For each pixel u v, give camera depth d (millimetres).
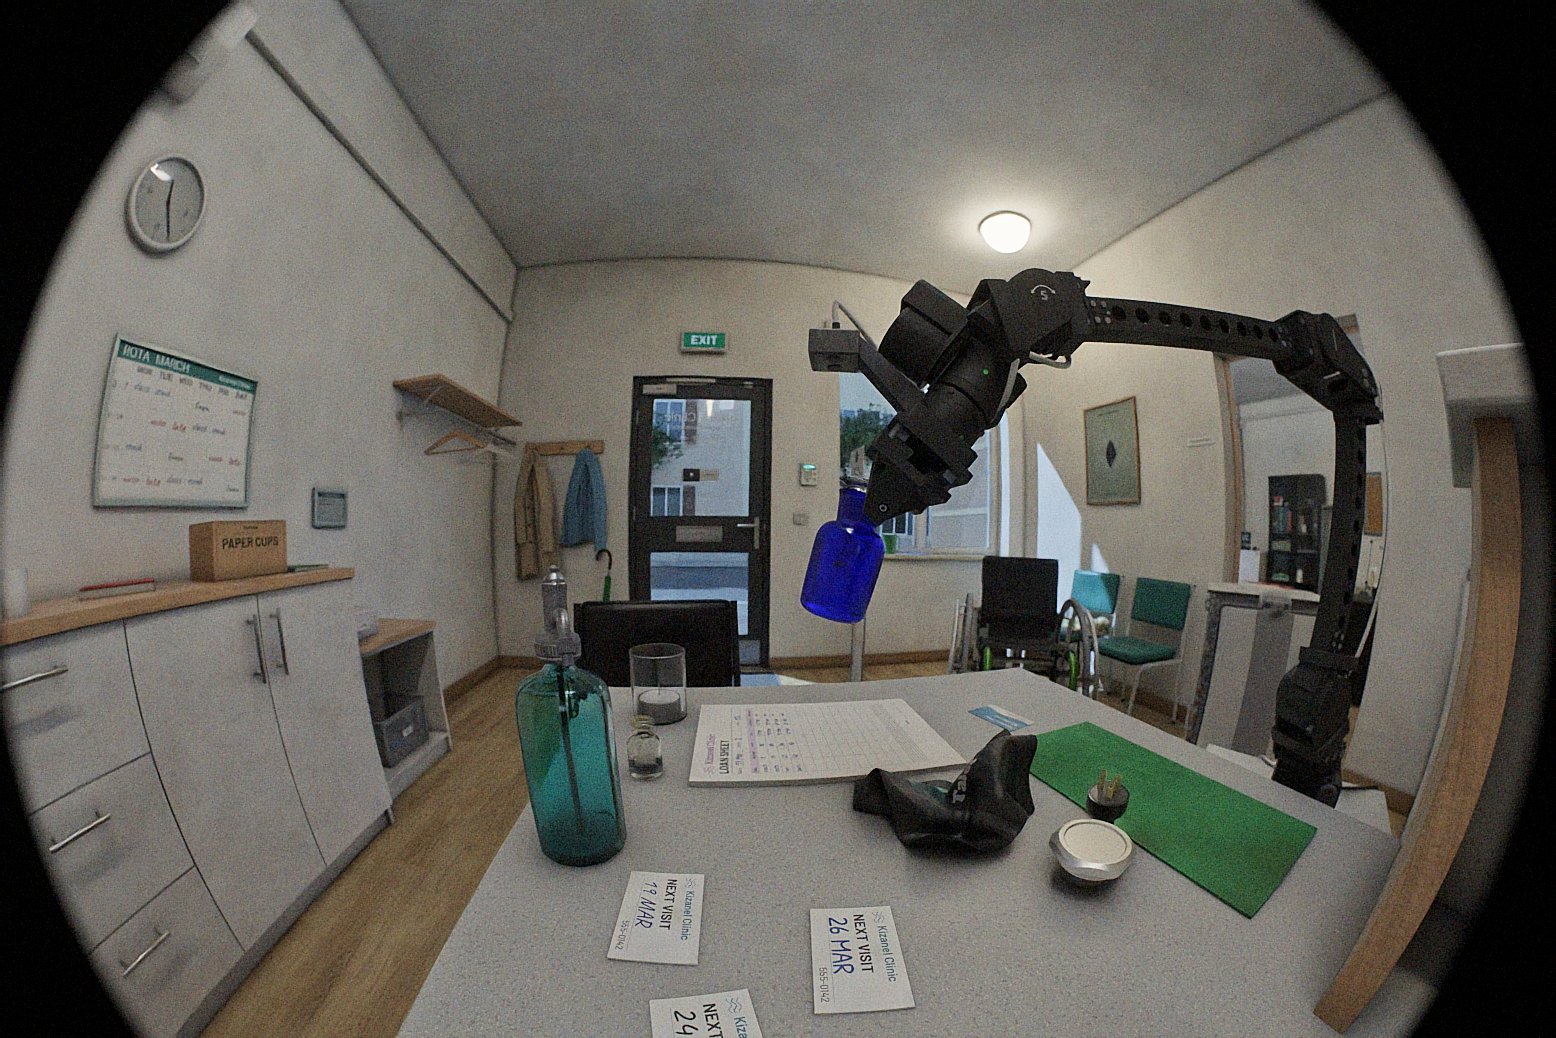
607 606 1164
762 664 3343
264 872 478
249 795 512
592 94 1275
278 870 525
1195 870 206
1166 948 153
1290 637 675
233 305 584
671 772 442
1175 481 1981
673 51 1092
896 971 194
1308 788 237
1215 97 620
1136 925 182
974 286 3104
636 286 2902
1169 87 725
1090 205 1781
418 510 1969
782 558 3245
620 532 3065
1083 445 2757
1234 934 135
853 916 244
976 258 2693
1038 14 672
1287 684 288
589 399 2943
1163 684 2059
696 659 1218
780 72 1252
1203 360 1636
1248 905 148
